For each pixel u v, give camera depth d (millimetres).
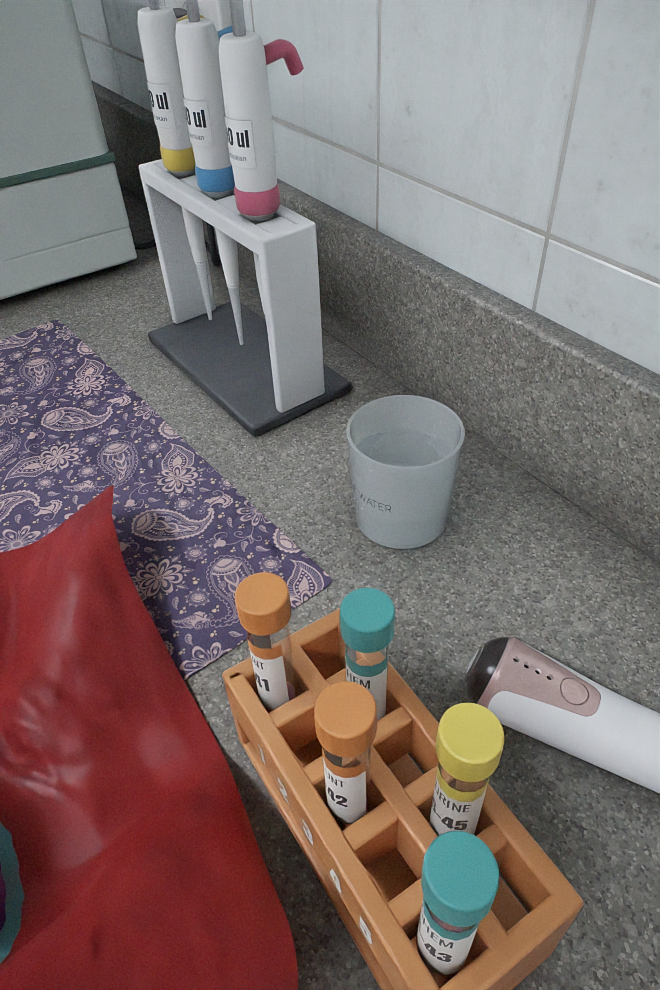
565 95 345
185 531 434
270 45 387
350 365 561
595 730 303
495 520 432
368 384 542
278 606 242
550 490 449
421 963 216
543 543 417
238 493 457
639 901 280
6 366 576
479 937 223
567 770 318
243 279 675
